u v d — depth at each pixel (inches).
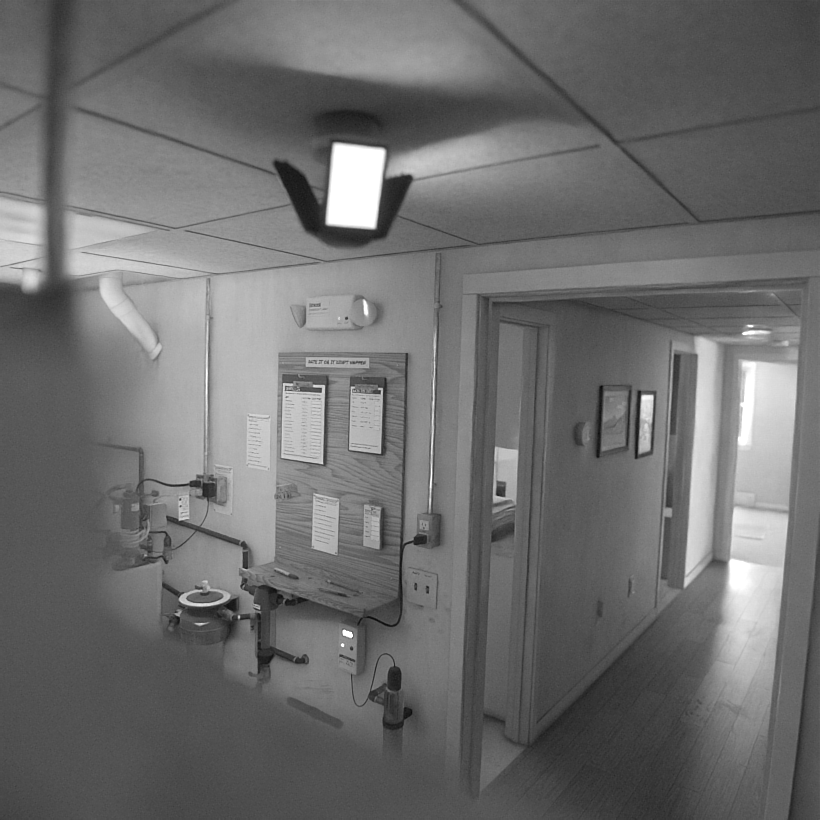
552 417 118.88
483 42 28.05
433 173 47.75
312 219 37.83
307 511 91.70
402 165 46.10
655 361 170.72
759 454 353.81
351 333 86.39
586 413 132.49
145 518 101.33
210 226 67.65
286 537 94.56
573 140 39.94
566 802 103.23
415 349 80.05
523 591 118.96
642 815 100.00
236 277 100.70
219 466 104.56
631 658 159.14
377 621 83.70
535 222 61.92
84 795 3.46
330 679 90.85
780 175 44.49
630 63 29.58
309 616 93.01
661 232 61.70
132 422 120.67
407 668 82.33
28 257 89.15
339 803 7.13
